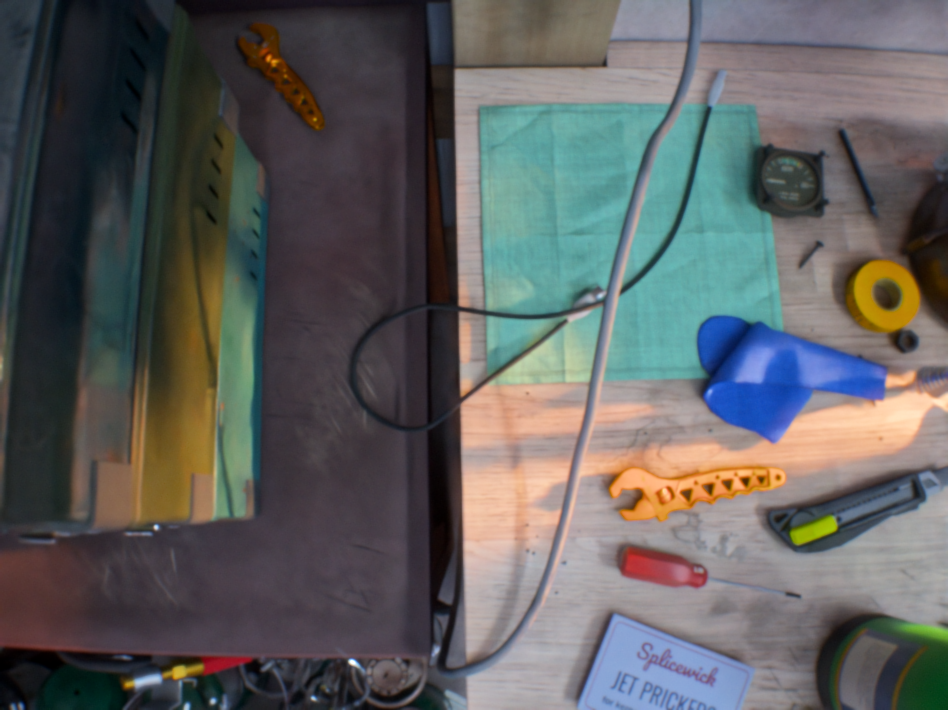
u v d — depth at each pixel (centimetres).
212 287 49.9
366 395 64.8
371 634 60.5
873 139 63.7
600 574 55.8
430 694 138.8
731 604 55.3
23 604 60.7
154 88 39.2
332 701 116.4
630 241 45.5
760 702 53.7
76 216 31.1
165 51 40.6
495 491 57.2
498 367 59.0
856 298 58.7
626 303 60.0
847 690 48.8
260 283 64.6
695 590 55.5
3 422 25.2
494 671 54.3
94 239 32.8
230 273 56.4
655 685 52.8
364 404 64.0
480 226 61.8
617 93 64.5
